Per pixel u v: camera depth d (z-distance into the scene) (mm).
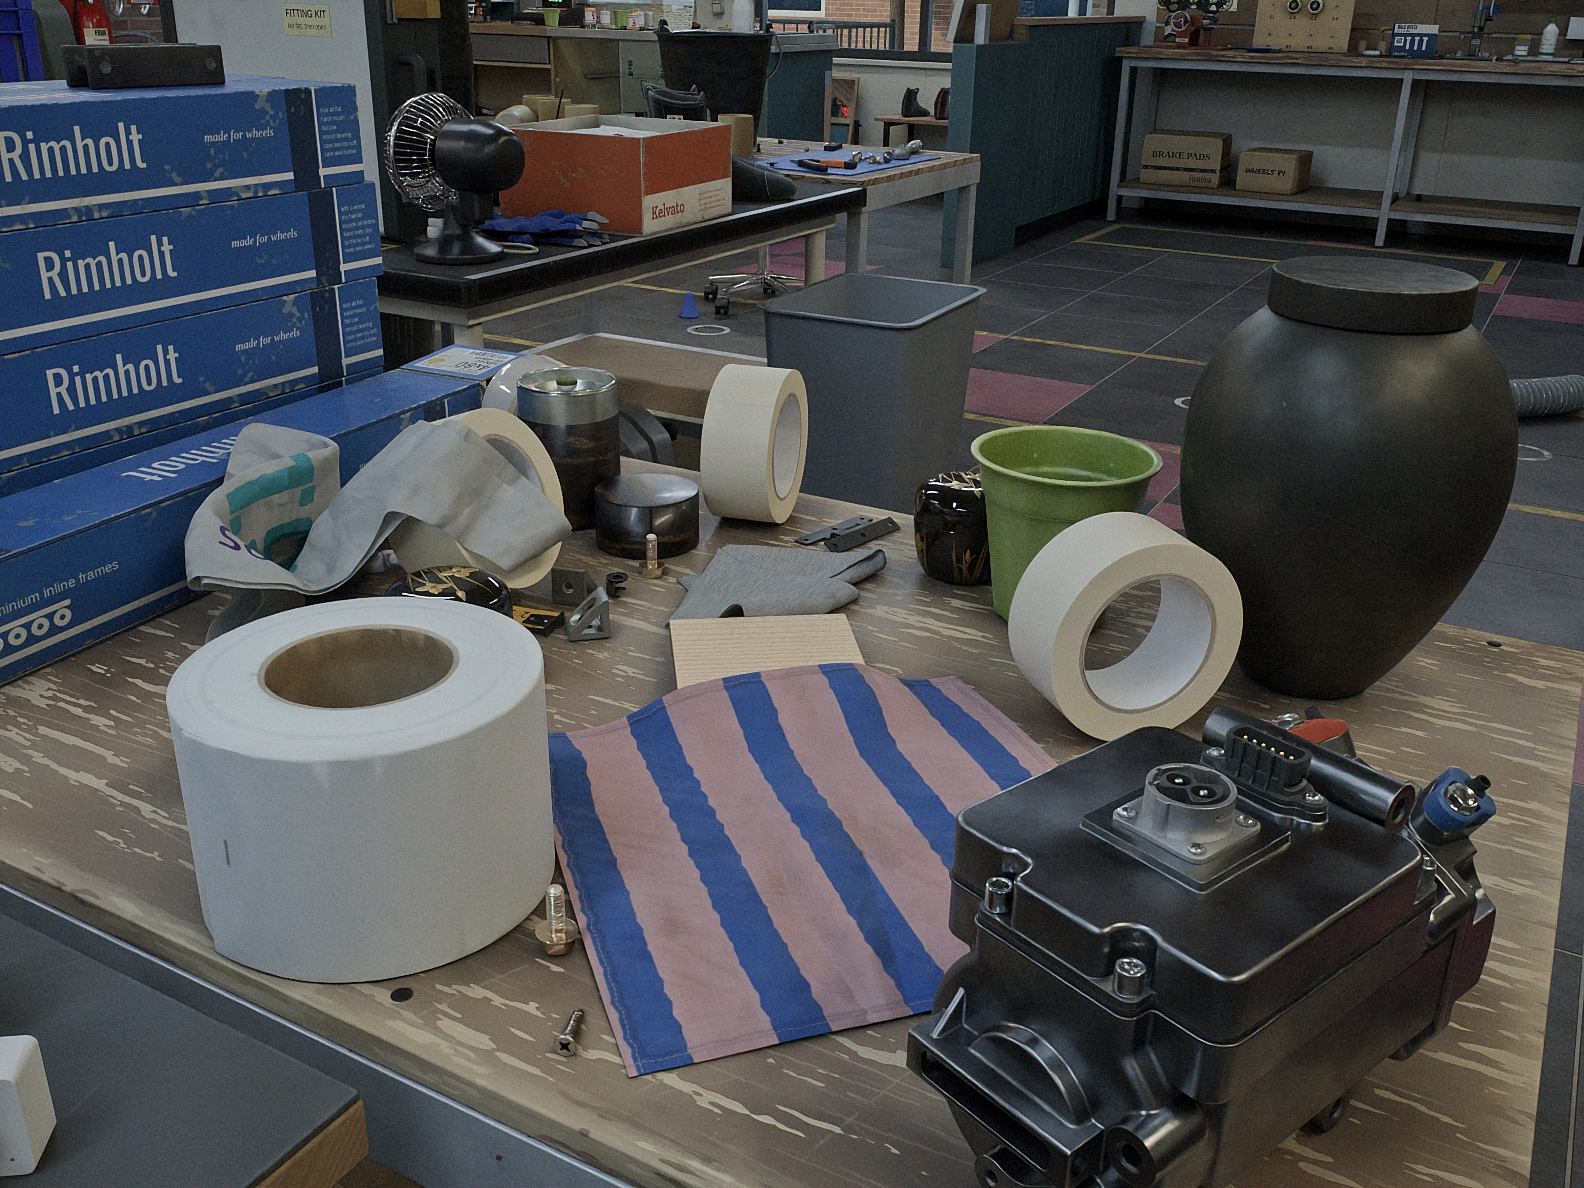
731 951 598
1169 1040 402
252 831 552
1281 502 743
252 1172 472
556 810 692
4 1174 468
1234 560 781
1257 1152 439
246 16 2269
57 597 830
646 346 4138
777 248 6840
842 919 620
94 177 934
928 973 587
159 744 753
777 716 768
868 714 772
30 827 678
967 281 3632
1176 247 7063
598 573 982
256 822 550
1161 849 433
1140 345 5110
